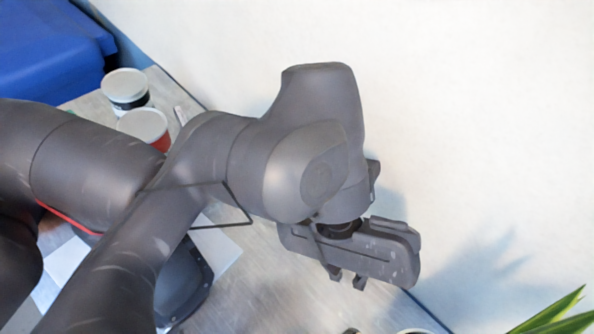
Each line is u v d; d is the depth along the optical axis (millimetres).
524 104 325
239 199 278
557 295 421
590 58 270
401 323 636
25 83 930
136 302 246
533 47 294
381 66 423
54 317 207
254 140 264
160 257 298
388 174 528
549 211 367
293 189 252
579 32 266
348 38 436
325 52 481
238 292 637
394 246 360
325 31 459
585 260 368
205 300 622
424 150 448
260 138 262
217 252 669
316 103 283
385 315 642
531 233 399
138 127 707
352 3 403
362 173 348
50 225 673
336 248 418
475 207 438
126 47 1161
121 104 776
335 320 626
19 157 321
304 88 286
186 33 768
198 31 721
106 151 326
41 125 336
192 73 870
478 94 352
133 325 221
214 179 292
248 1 543
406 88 414
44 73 953
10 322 1289
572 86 289
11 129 329
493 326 547
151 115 731
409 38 374
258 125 279
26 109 349
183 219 318
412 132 446
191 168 312
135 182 321
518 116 335
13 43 948
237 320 607
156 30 886
